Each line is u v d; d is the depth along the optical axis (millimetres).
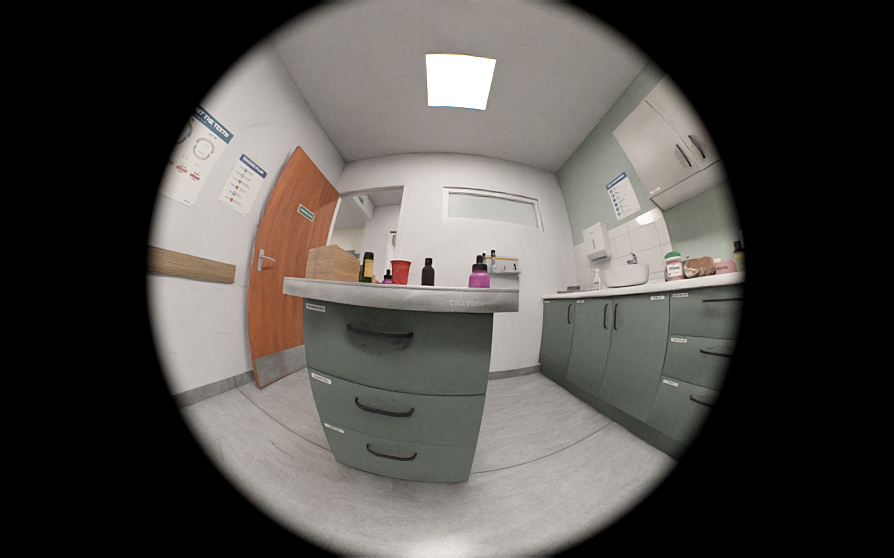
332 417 304
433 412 327
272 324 779
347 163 1782
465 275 1593
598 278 1170
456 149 1742
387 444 300
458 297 311
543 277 1612
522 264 1624
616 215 929
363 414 316
